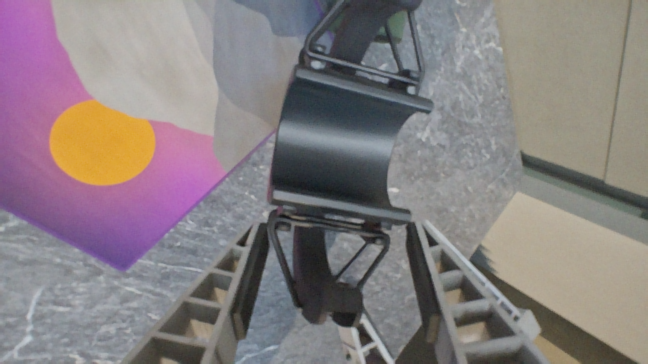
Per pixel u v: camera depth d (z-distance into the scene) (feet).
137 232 1.236
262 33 1.231
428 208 2.473
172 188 1.252
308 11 1.306
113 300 1.289
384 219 0.304
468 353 0.213
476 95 2.276
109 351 1.362
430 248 0.295
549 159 4.950
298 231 0.395
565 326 9.959
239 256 0.305
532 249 6.689
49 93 0.937
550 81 3.777
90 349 1.310
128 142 1.104
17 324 1.120
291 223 0.303
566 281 6.899
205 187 1.330
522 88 4.146
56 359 1.244
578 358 9.478
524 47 3.634
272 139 1.440
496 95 2.437
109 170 1.102
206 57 1.148
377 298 2.532
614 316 6.726
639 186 4.150
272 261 1.720
